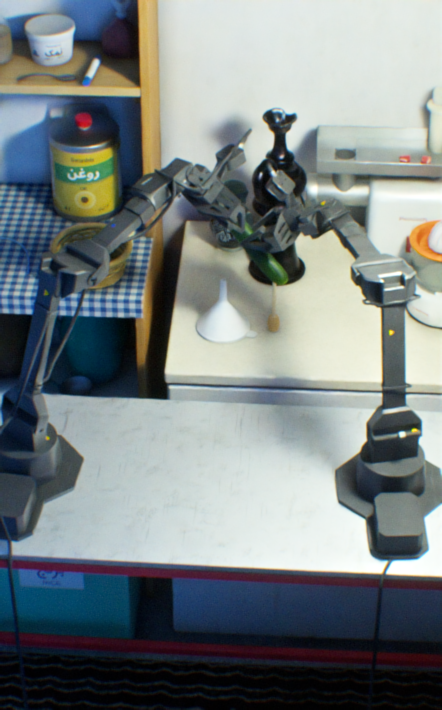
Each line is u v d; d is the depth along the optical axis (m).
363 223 3.921
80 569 3.032
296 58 3.667
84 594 3.845
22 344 4.010
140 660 3.938
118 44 3.571
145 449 3.252
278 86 3.713
